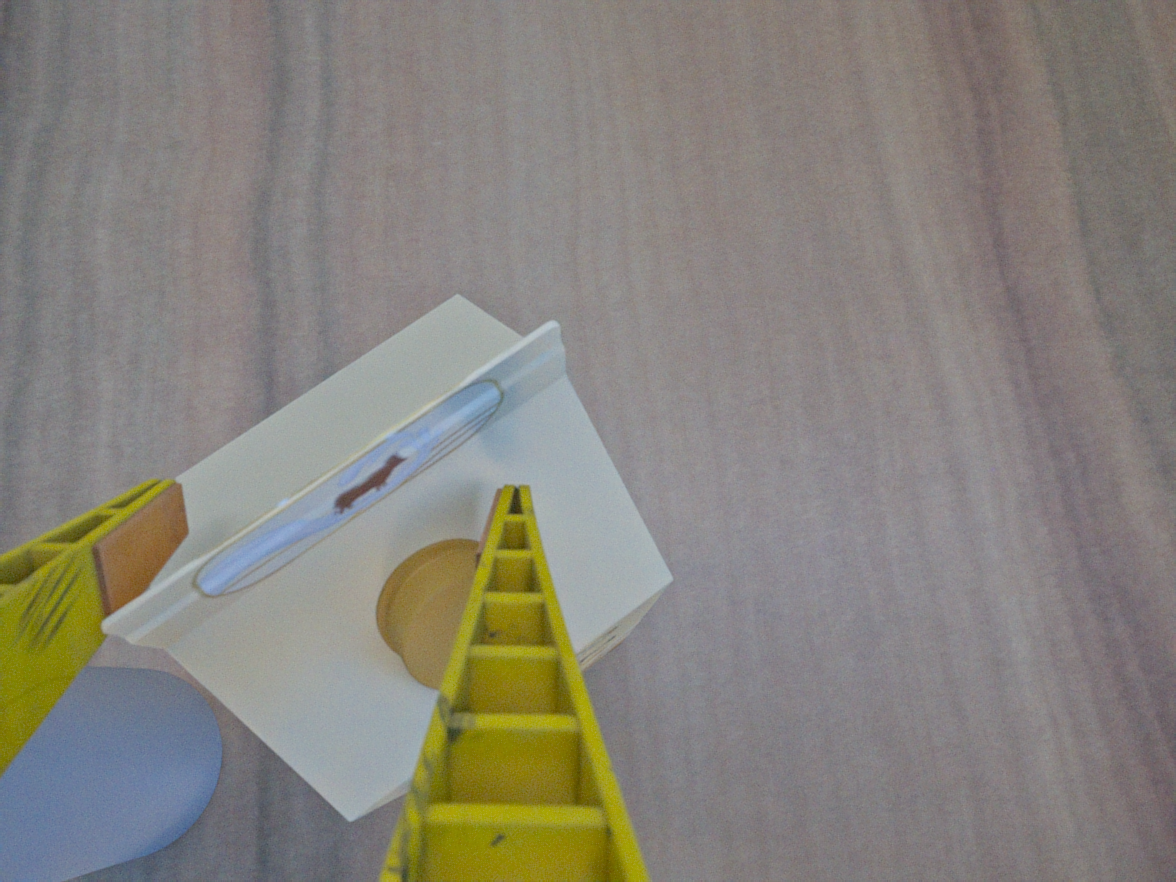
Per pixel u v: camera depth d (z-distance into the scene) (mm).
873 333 420
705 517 397
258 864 360
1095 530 399
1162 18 464
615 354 415
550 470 159
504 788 87
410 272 423
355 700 160
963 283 426
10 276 419
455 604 148
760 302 422
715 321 420
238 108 443
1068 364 417
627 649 383
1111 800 371
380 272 423
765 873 362
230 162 436
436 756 80
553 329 135
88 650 124
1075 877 364
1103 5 465
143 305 417
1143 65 457
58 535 127
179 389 408
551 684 98
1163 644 387
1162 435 410
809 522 397
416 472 146
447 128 442
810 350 417
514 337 166
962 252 430
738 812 368
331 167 436
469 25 457
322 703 157
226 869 360
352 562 149
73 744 263
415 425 132
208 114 442
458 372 165
